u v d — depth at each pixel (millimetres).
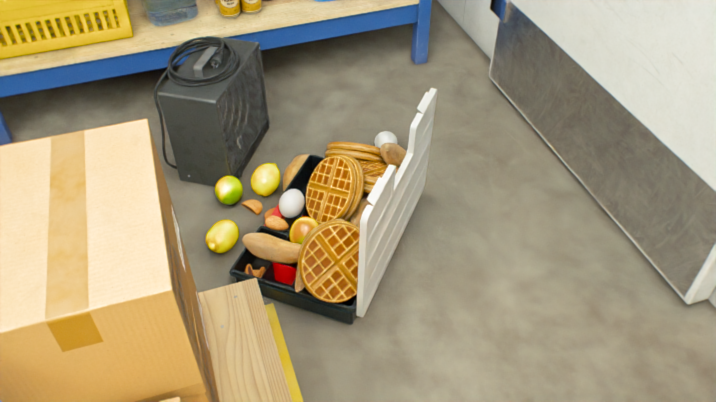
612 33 1516
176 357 860
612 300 1523
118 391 869
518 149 1922
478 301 1523
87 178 916
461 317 1491
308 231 1514
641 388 1359
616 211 1659
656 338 1447
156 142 1957
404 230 1689
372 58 2286
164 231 855
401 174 1396
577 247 1642
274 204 1761
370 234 1269
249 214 1735
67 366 802
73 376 818
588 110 1673
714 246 1364
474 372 1388
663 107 1412
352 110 2066
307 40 2059
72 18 1826
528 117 1972
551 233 1678
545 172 1848
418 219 1717
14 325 738
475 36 2344
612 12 1499
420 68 2238
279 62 2271
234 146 1884
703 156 1335
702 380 1371
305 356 1419
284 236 1589
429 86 2160
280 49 2333
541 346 1434
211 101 1602
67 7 1803
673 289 1545
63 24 1829
